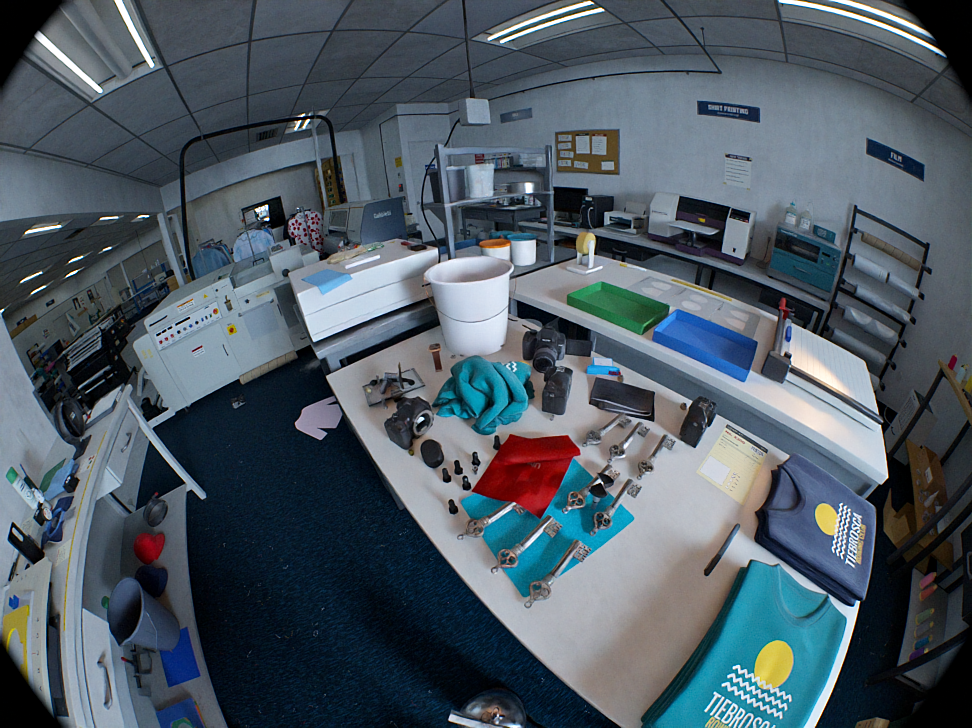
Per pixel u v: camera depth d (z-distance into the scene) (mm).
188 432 1912
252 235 3282
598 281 1296
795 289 1497
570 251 1724
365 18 1164
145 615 430
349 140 5027
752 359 685
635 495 537
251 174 4143
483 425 730
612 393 803
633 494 539
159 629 458
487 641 893
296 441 1844
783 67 927
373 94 3023
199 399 2302
